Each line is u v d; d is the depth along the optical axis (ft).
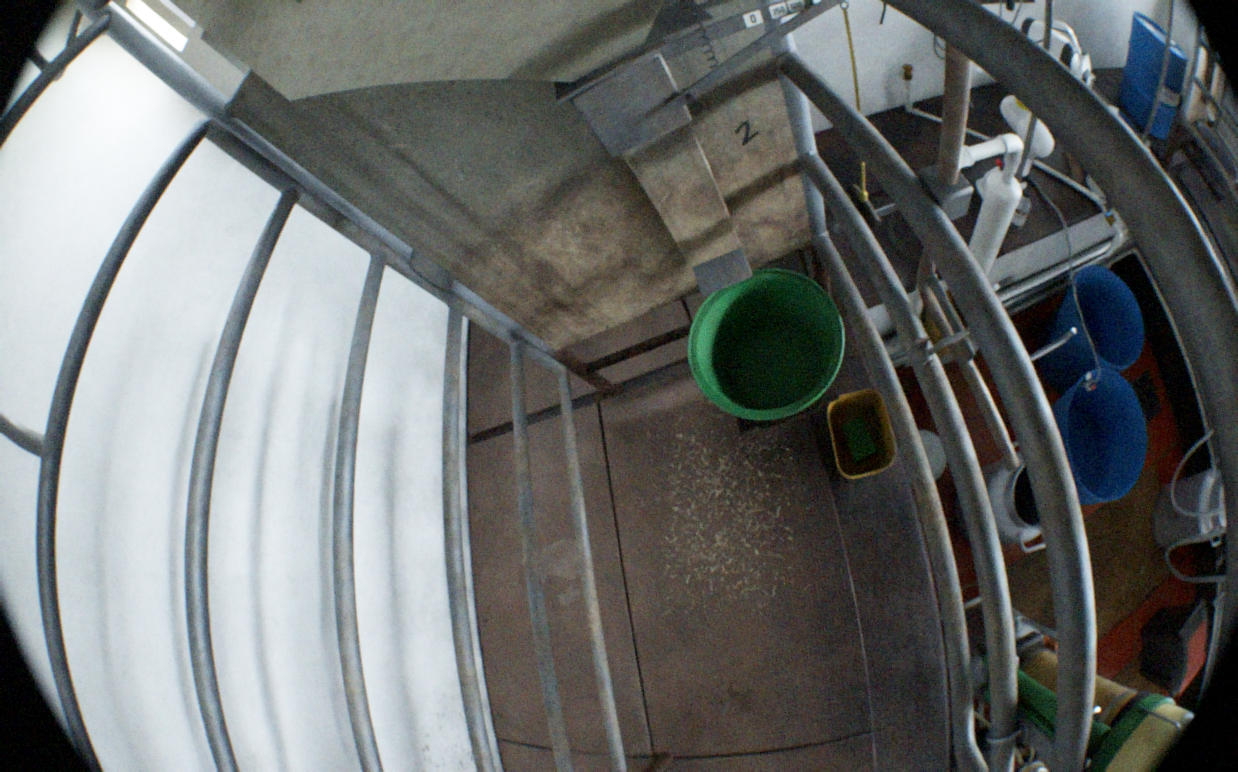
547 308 3.406
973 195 3.666
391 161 1.939
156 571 1.489
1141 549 2.257
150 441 1.836
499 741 3.771
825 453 3.678
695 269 3.003
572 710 3.639
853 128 1.363
